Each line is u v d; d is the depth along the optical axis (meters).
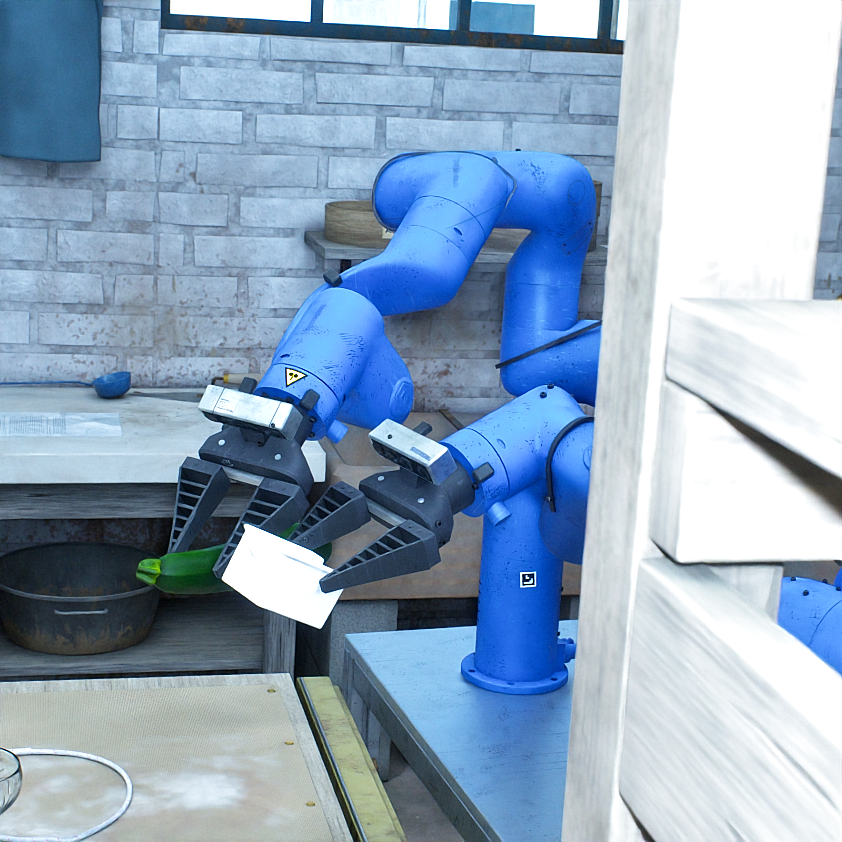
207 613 3.724
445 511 1.415
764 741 0.371
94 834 1.553
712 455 0.423
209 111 3.685
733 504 0.428
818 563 3.649
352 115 3.761
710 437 0.422
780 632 0.397
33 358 3.722
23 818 1.577
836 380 0.341
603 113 3.886
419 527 1.395
